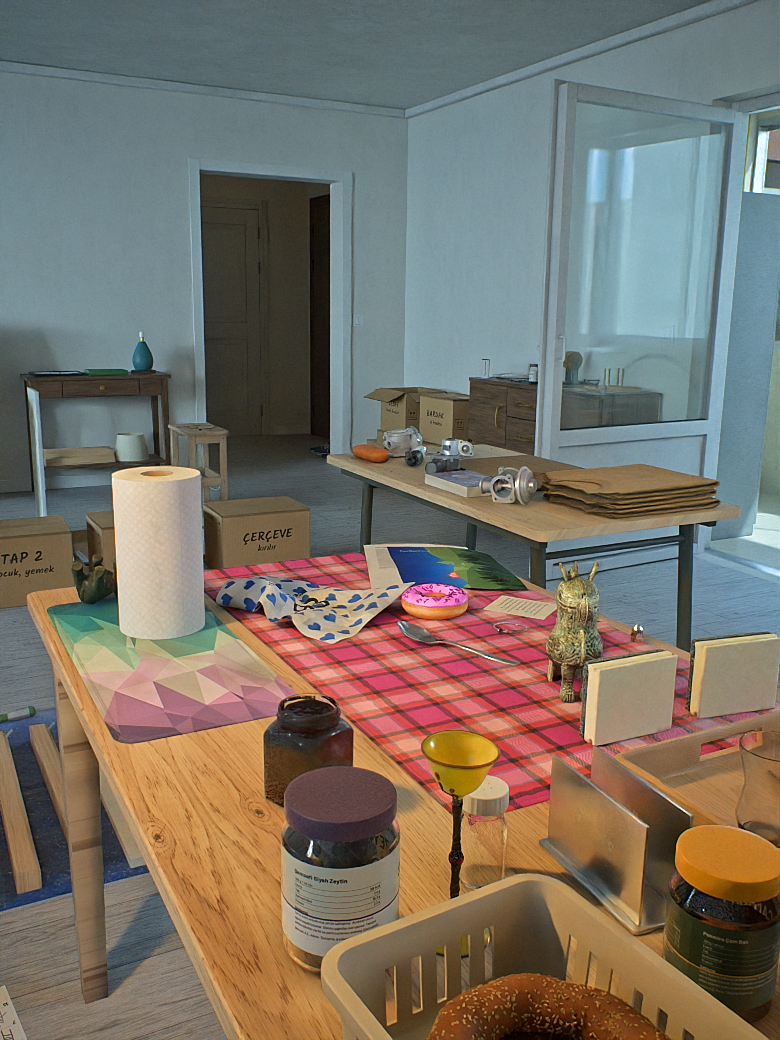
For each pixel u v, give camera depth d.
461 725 1.087
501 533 2.177
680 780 0.956
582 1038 0.570
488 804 0.761
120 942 1.837
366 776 0.713
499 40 4.992
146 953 1.807
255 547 4.265
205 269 8.287
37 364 6.031
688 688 1.127
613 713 1.039
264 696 1.158
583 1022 0.569
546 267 4.007
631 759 0.931
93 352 6.176
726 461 5.017
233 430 8.701
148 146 6.077
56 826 2.232
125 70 5.760
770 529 5.374
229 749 1.022
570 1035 0.579
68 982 1.727
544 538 1.994
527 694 1.176
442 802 0.918
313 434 8.940
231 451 7.891
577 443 4.217
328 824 0.650
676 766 0.965
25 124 5.723
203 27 4.832
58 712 1.561
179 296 6.363
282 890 0.692
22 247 5.853
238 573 1.682
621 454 4.399
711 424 4.644
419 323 6.999
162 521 1.311
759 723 1.013
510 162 5.826
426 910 0.627
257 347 8.648
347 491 6.283
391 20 4.668
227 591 1.487
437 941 0.626
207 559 4.457
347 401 7.090
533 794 0.935
